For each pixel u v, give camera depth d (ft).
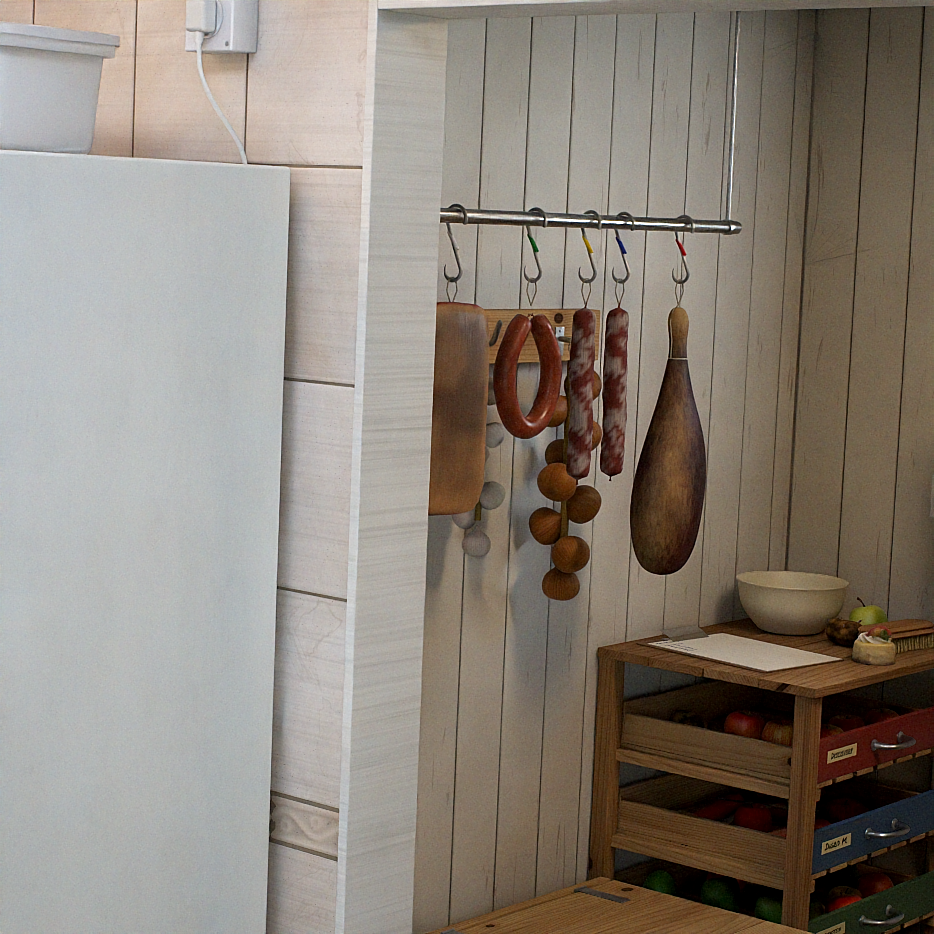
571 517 12.959
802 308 15.171
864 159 14.801
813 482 15.194
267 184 8.801
